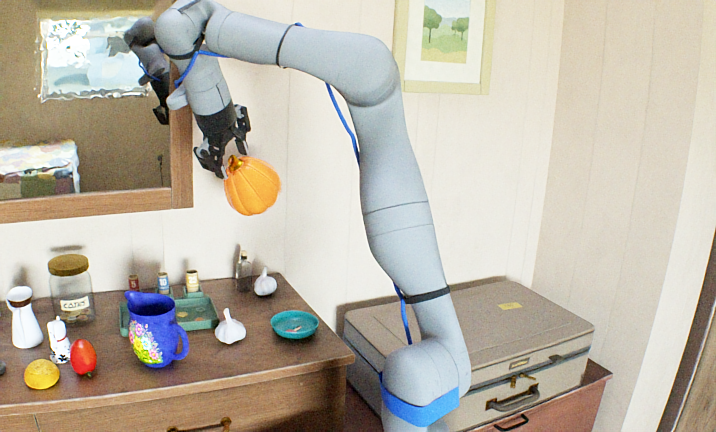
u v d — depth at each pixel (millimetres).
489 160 1778
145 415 957
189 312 1237
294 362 1081
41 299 1213
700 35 1321
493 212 1846
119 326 1145
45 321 1116
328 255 1593
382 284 1709
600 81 1670
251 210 1094
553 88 1831
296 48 752
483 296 1719
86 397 883
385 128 785
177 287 1368
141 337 969
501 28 1664
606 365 1724
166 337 987
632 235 1613
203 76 891
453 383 701
